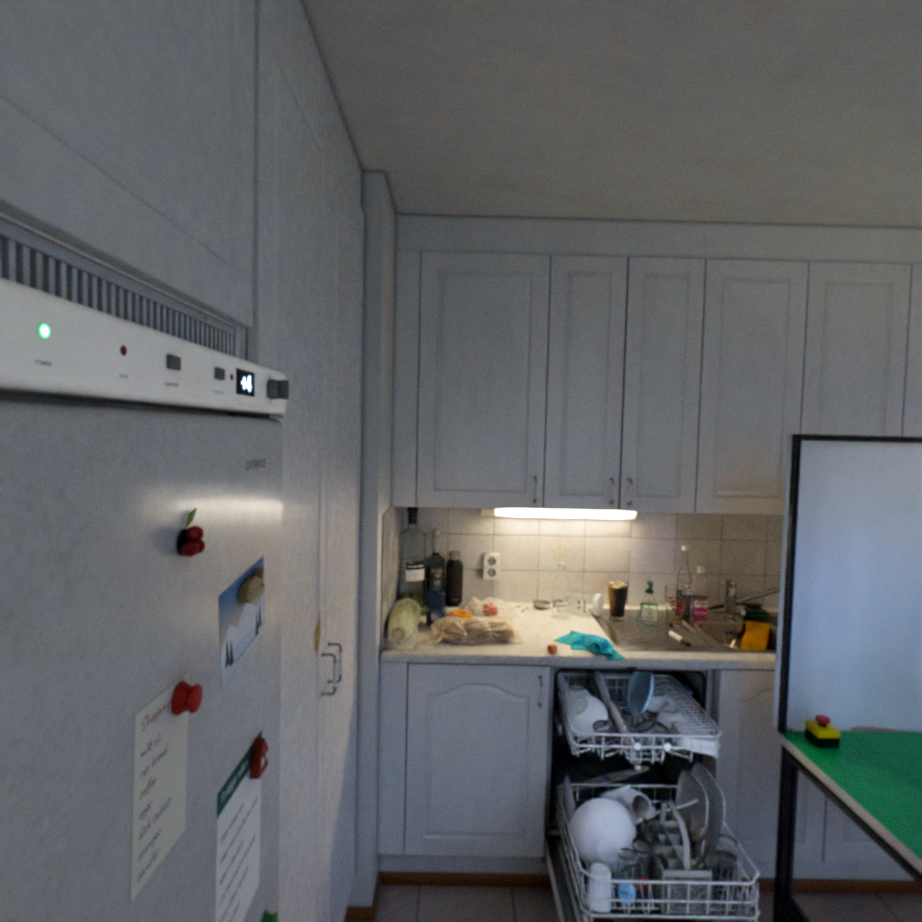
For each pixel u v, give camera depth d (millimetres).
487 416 2275
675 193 1998
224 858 662
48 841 369
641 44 1241
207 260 711
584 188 1974
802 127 1556
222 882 657
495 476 2287
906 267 2258
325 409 1377
